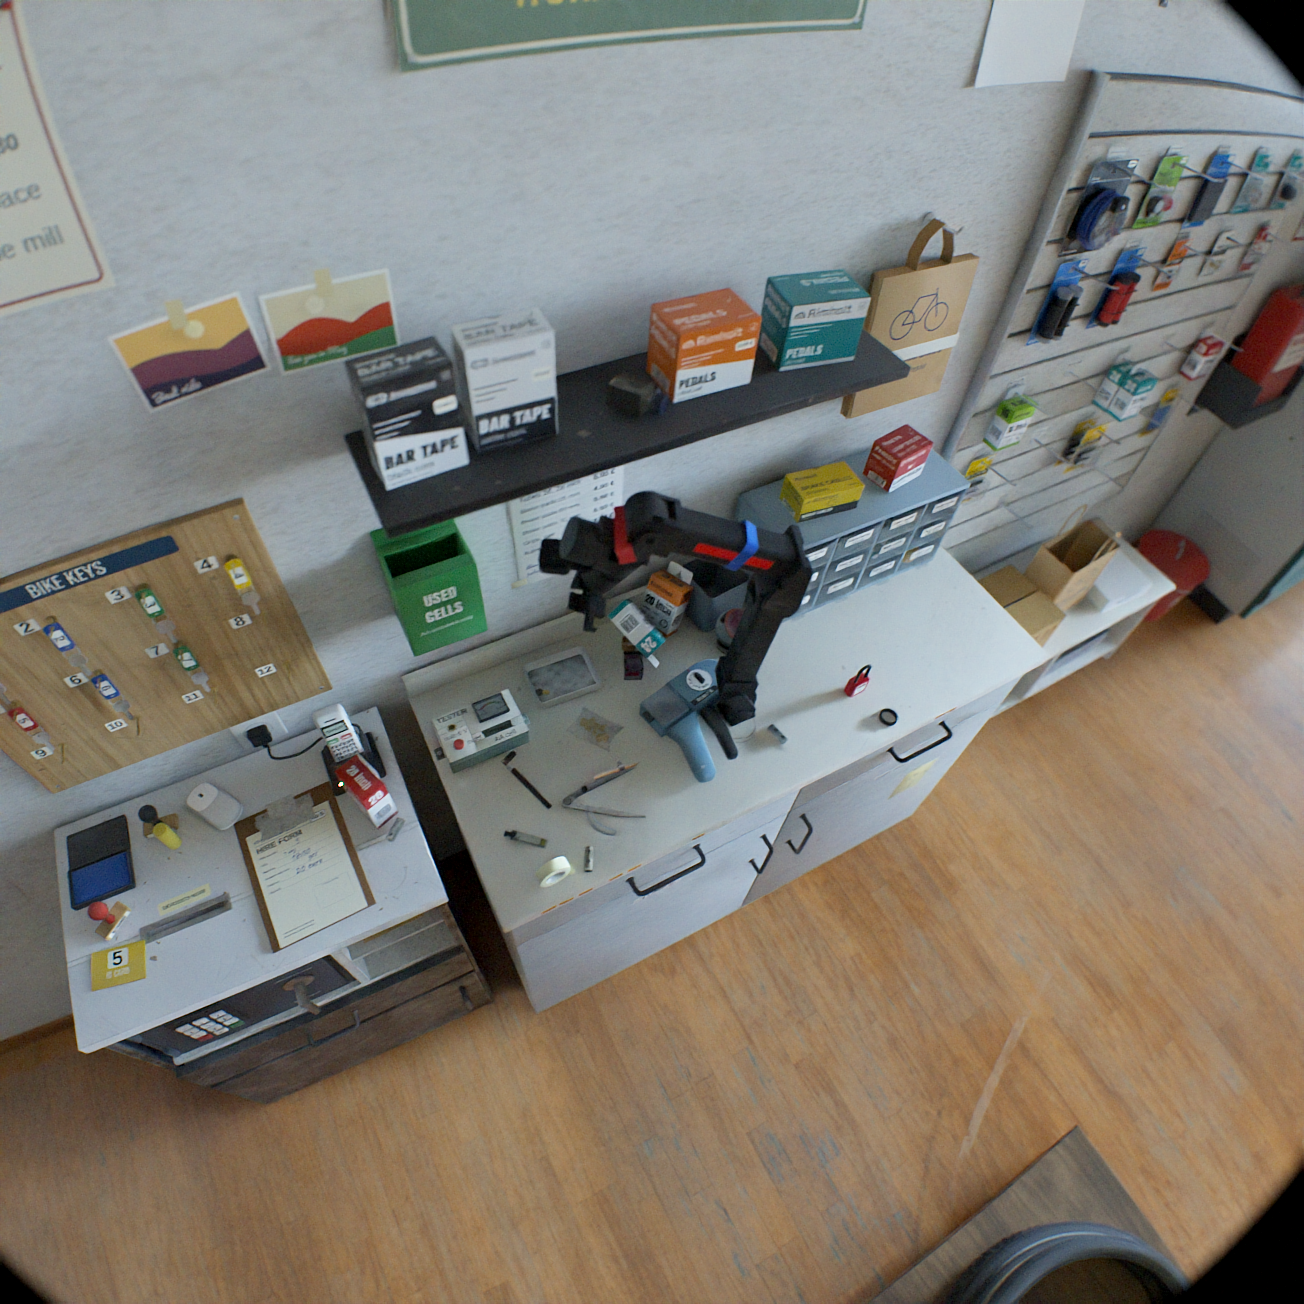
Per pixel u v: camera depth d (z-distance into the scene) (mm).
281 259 800
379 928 1196
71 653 1018
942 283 1248
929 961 2014
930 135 1060
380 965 1426
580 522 1027
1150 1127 1729
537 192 878
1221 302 1786
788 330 1049
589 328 1056
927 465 1544
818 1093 1813
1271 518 2428
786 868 1915
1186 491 2699
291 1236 1586
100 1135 1684
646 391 1011
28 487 840
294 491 1028
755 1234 1621
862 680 1444
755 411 1042
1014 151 1152
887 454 1442
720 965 2007
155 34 592
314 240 802
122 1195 1604
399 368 834
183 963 1136
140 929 1164
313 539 1102
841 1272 1567
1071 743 2440
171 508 956
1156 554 2603
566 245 947
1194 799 2312
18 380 751
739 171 975
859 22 876
